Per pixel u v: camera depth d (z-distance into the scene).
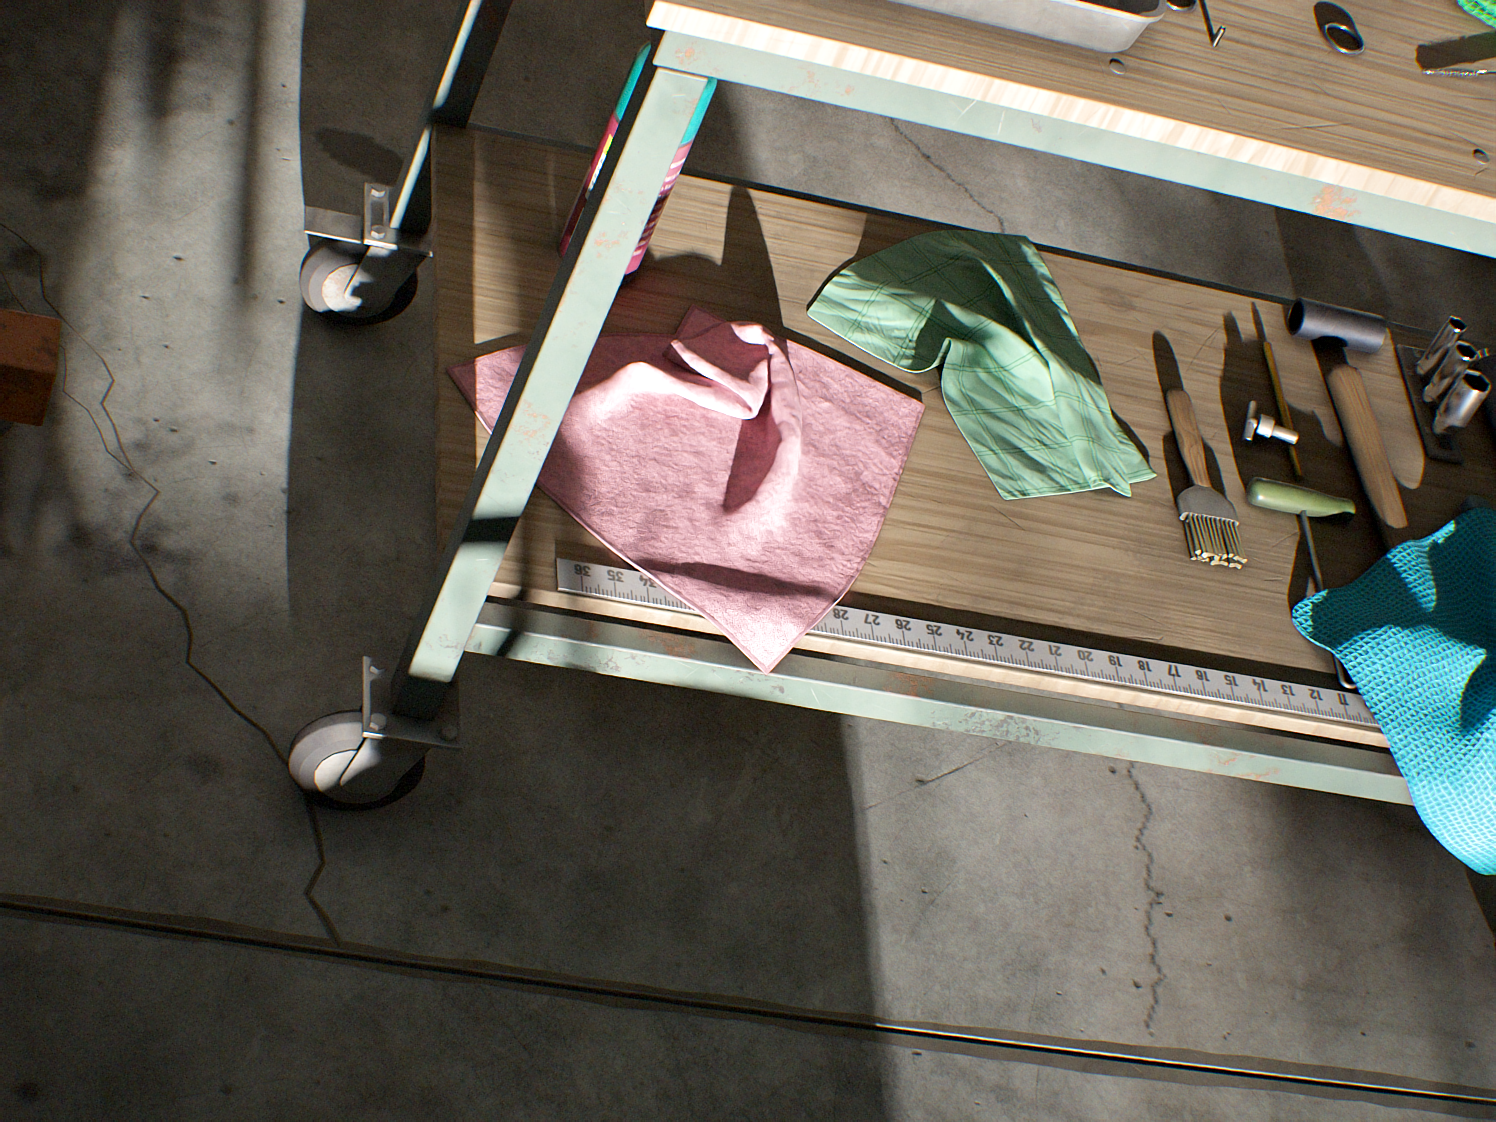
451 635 2.256
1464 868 2.769
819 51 1.868
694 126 2.419
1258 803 2.737
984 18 1.920
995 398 2.584
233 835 2.354
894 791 2.605
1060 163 3.262
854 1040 2.421
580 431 2.387
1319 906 2.679
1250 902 2.655
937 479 2.497
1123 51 1.959
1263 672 2.475
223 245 2.769
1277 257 3.281
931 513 2.469
